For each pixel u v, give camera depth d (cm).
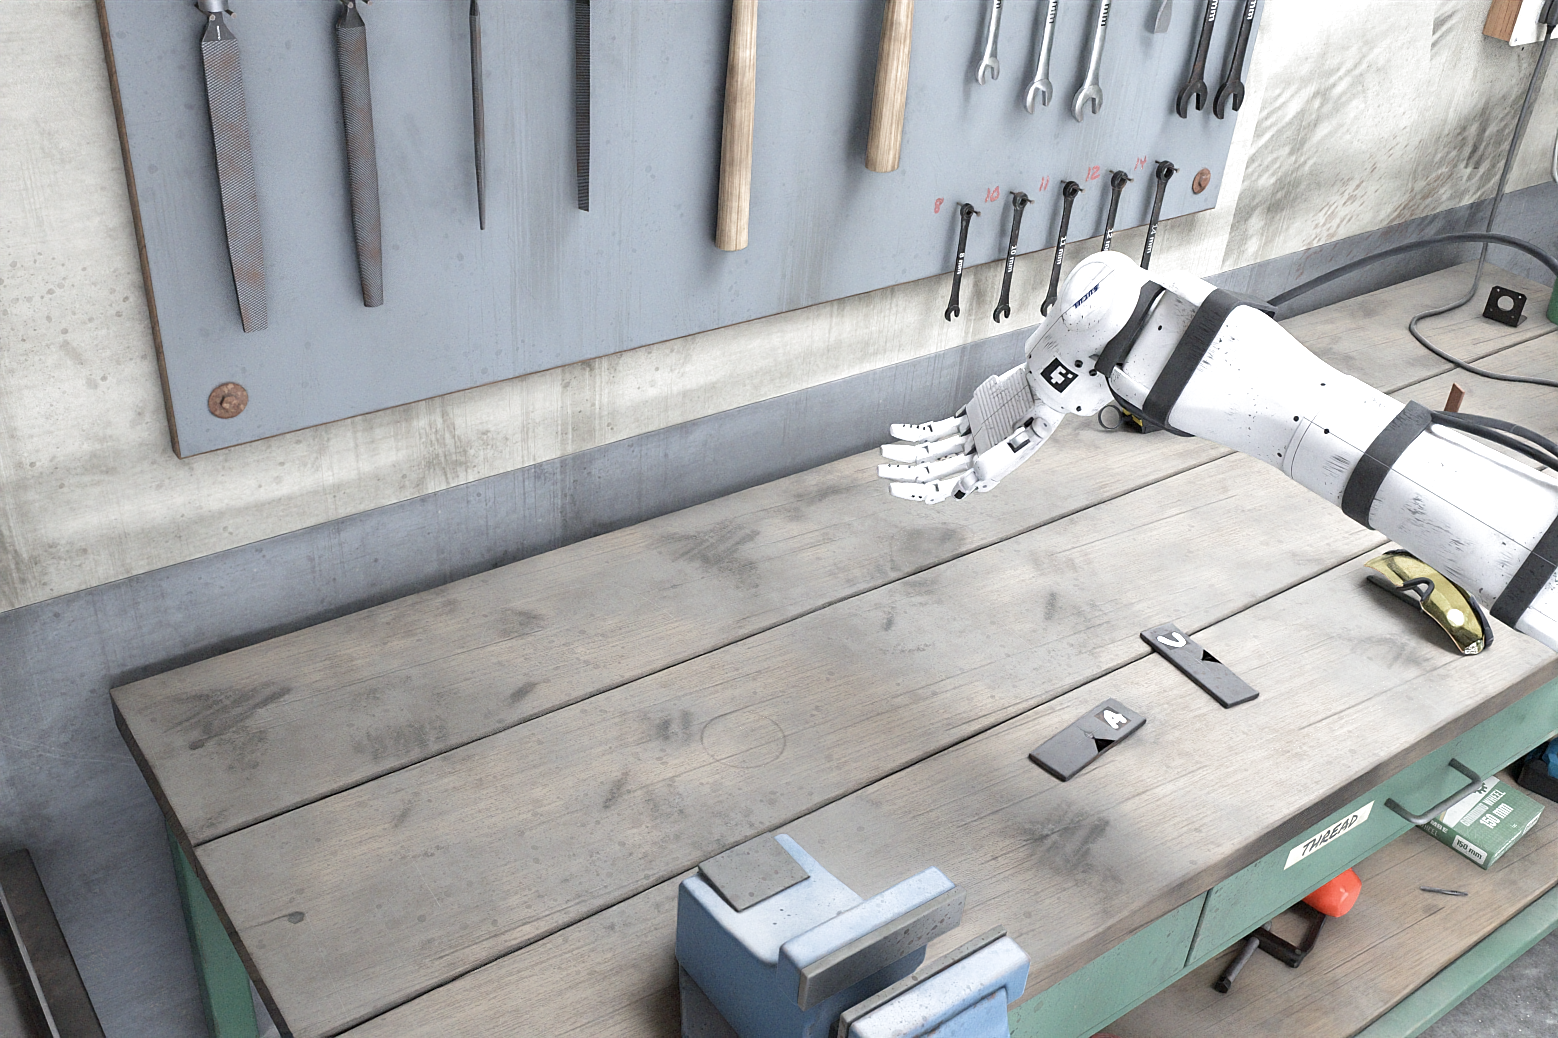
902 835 120.3
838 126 146.8
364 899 110.5
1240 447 104.5
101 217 111.1
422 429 137.1
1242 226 199.7
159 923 146.4
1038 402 118.3
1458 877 217.3
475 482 143.6
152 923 145.9
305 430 129.9
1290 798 127.4
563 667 135.0
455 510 143.8
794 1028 93.7
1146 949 126.6
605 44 127.0
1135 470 173.1
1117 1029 189.7
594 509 154.5
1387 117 208.0
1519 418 191.8
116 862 139.9
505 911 110.5
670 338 146.9
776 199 146.5
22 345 112.1
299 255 119.7
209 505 127.8
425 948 107.1
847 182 151.0
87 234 111.0
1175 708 136.6
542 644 137.6
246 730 124.9
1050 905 115.1
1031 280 178.9
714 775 124.5
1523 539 90.9
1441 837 222.8
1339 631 148.8
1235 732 134.3
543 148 128.3
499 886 112.5
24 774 129.6
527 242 131.8
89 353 115.4
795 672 136.9
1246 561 158.4
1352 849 145.8
